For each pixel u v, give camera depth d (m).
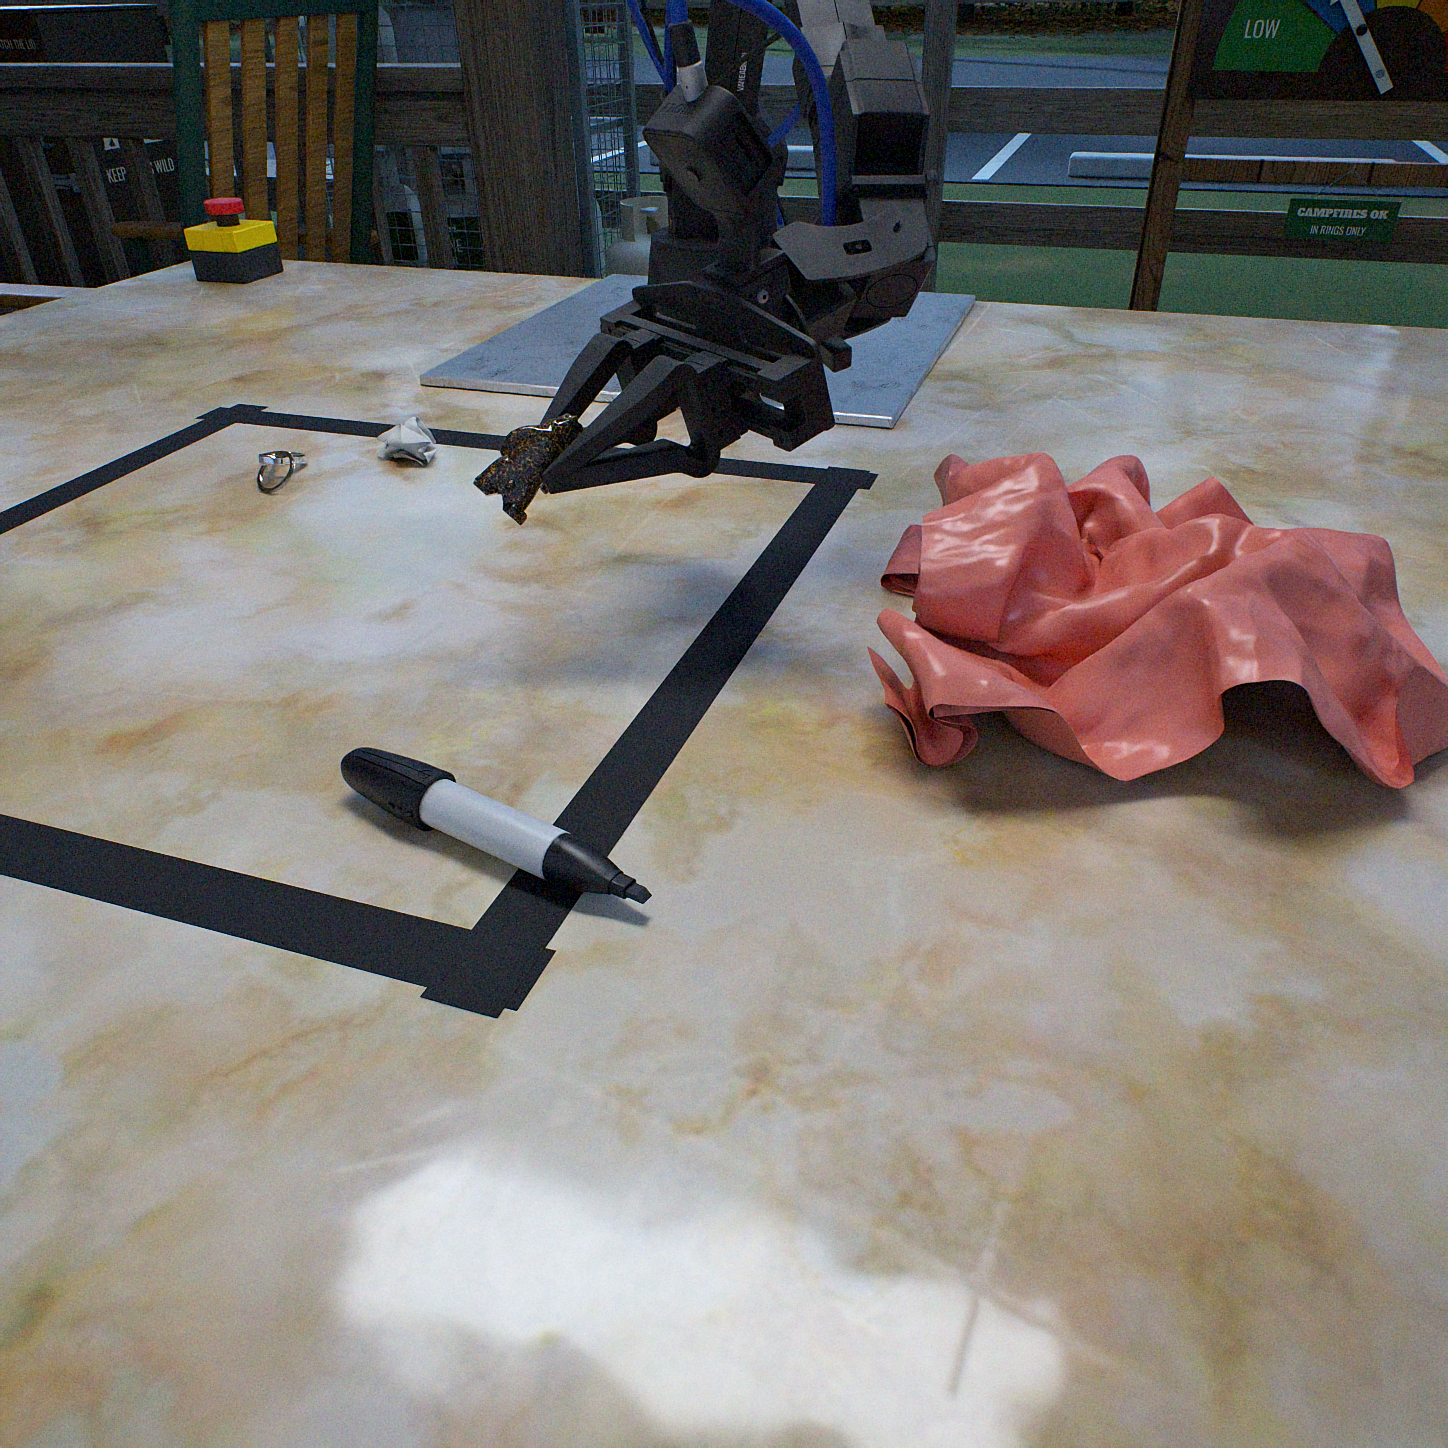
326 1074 0.342
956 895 0.404
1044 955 0.379
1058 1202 0.303
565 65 2.033
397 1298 0.284
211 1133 0.325
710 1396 0.263
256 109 1.675
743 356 0.501
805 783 0.462
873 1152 0.316
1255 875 0.410
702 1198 0.305
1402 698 0.442
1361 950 0.378
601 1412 0.260
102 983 0.375
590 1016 0.360
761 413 0.511
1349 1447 0.251
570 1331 0.276
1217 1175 0.309
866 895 0.405
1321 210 3.404
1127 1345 0.271
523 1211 0.303
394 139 2.125
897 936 0.387
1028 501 0.513
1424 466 0.741
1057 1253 0.291
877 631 0.568
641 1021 0.358
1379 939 0.382
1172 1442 0.253
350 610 0.596
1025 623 0.523
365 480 0.753
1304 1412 0.258
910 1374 0.266
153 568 0.644
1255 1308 0.278
